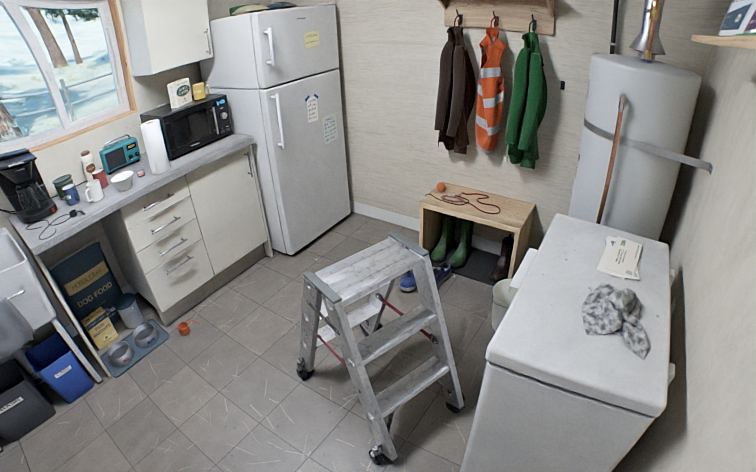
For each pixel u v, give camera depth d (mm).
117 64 2010
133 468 1389
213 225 2309
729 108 1098
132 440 1511
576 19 1773
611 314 976
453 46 2108
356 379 1383
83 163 1845
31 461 1400
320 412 1743
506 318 1062
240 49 2120
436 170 2734
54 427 1529
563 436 973
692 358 915
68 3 1678
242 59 2149
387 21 2382
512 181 2456
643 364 863
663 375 821
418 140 2699
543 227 2477
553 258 1284
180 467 1427
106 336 2036
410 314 1549
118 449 1460
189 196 2105
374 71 2621
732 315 747
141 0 1684
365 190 3182
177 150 2094
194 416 1680
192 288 2274
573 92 1983
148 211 1891
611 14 1655
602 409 854
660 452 878
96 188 1671
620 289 1123
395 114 2699
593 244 1342
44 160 1721
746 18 738
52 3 1628
